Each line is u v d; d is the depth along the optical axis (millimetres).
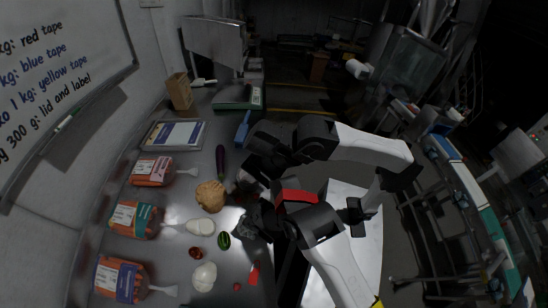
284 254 1216
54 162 267
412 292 913
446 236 1258
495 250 414
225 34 989
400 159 249
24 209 149
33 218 172
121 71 527
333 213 219
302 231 200
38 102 187
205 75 1395
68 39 218
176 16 850
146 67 712
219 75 1395
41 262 156
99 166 474
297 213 225
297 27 6408
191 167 682
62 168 299
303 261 983
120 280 299
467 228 676
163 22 730
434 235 1286
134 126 700
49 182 245
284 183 278
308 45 5814
